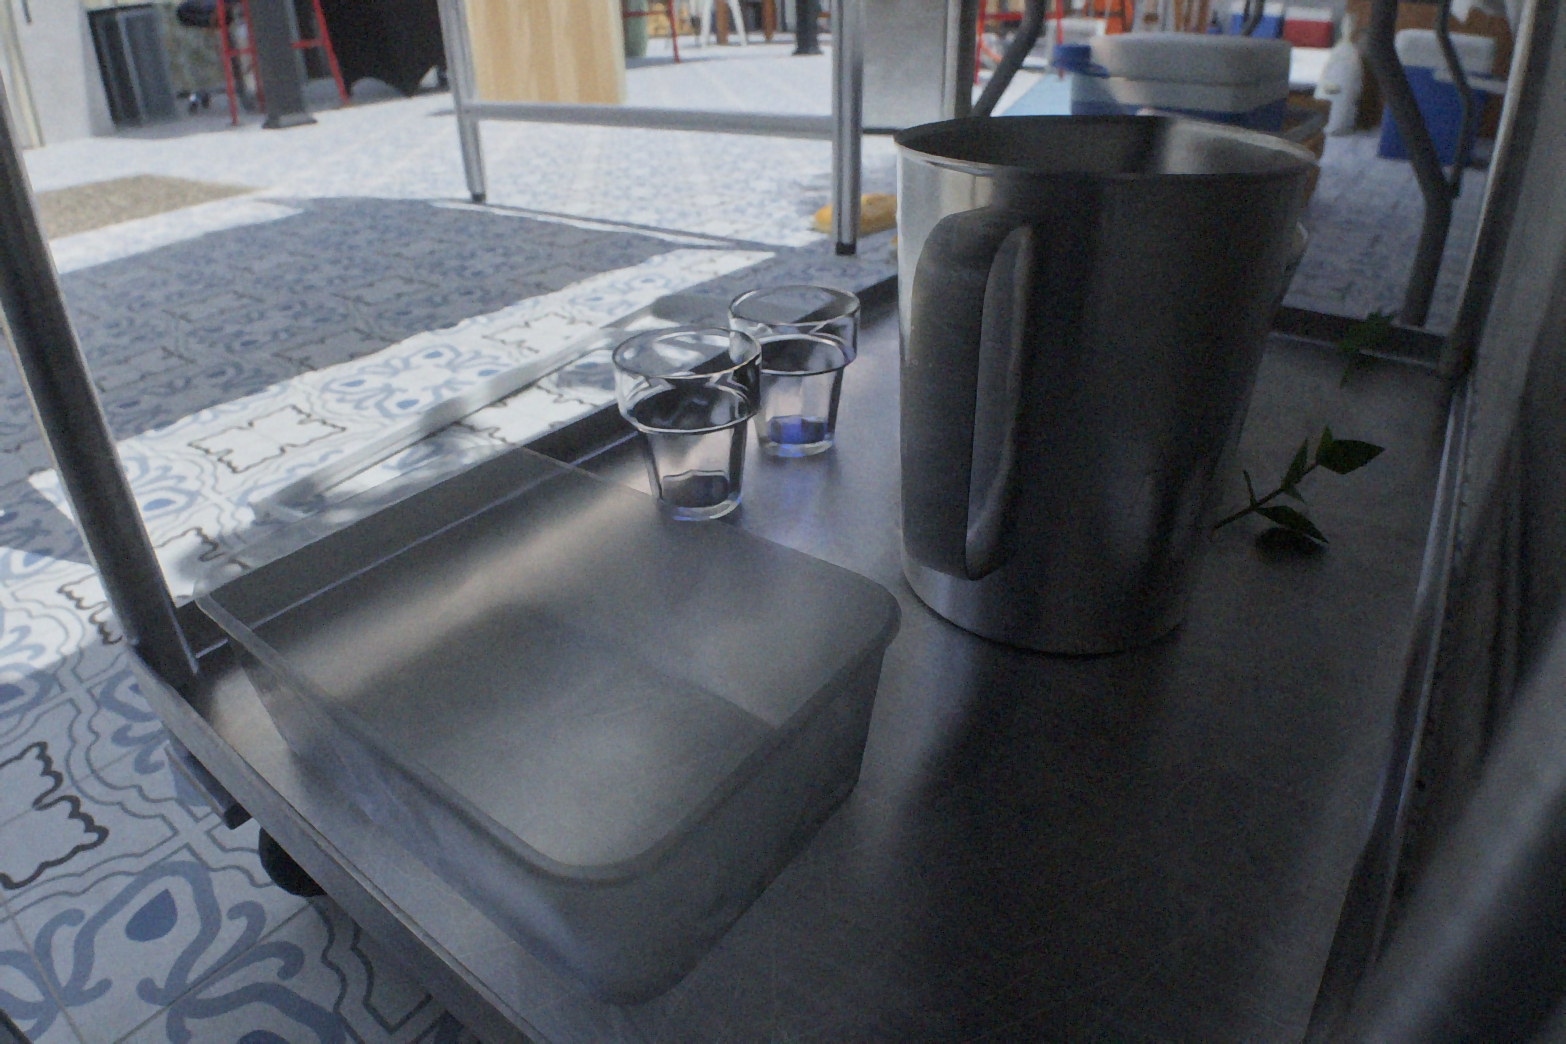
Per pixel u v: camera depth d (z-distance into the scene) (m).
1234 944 0.267
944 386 0.301
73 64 4.242
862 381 0.674
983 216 0.293
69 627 0.679
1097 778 0.331
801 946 0.276
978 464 0.364
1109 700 0.367
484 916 0.288
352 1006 0.409
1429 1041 0.075
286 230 1.943
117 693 0.609
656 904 0.291
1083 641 0.386
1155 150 0.422
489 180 2.362
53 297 0.314
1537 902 0.064
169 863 0.481
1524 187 1.090
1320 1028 0.239
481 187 2.106
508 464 0.534
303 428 0.999
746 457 0.570
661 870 0.303
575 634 0.417
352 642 0.416
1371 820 0.304
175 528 0.812
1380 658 0.380
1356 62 2.738
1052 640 0.388
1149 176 0.287
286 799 0.332
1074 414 0.335
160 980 0.417
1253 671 0.378
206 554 0.770
